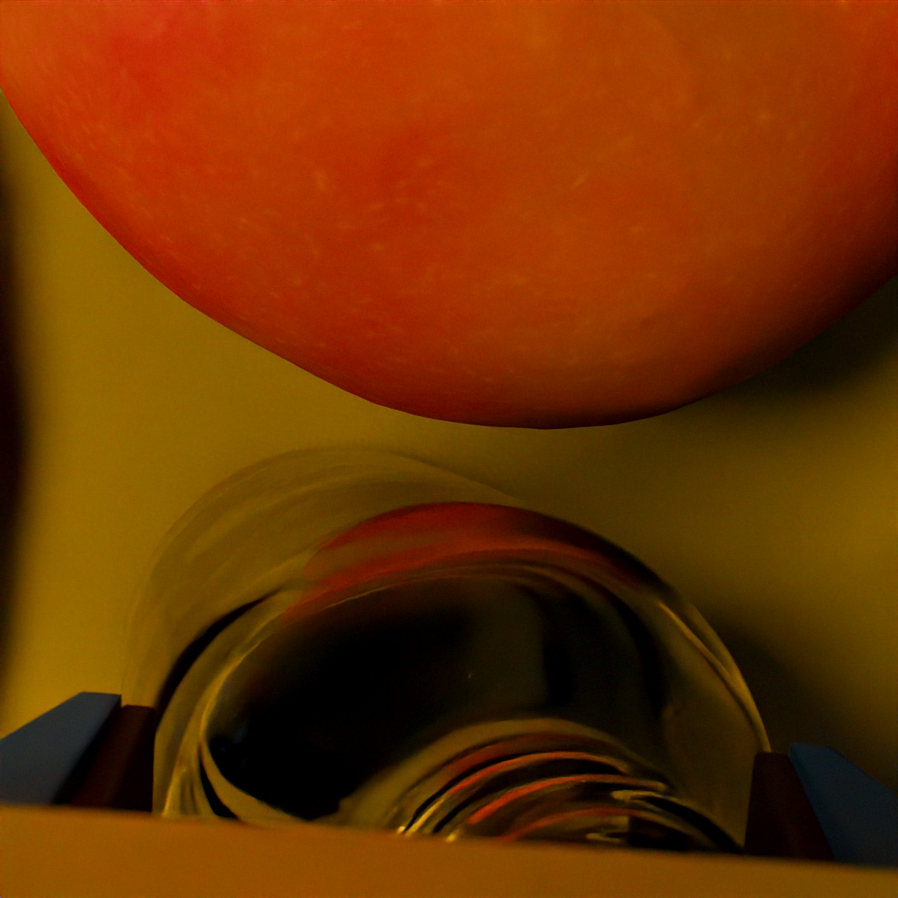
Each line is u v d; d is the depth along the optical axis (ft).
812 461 0.592
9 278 0.539
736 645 0.592
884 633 0.601
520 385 0.393
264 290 0.380
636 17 0.319
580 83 0.322
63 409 0.545
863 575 0.598
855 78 0.351
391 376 0.404
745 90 0.336
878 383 0.595
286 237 0.360
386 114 0.328
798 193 0.355
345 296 0.373
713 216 0.349
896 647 0.603
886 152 0.365
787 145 0.347
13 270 0.539
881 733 0.604
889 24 0.351
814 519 0.594
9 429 0.542
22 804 0.270
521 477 0.574
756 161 0.345
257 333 0.407
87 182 0.391
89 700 0.325
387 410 0.564
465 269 0.356
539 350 0.375
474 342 0.375
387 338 0.383
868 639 0.600
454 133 0.329
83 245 0.543
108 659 0.553
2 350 0.540
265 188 0.350
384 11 0.315
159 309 0.548
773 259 0.364
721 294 0.366
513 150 0.331
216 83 0.336
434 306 0.367
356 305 0.374
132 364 0.548
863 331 0.592
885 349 0.594
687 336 0.375
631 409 0.412
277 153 0.342
